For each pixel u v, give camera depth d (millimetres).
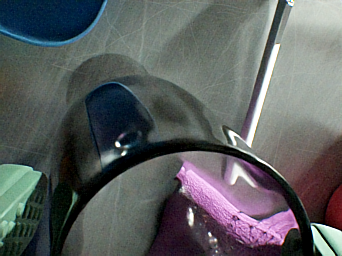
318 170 335
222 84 306
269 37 291
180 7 289
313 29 310
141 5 284
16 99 282
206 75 302
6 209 83
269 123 319
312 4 306
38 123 287
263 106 315
